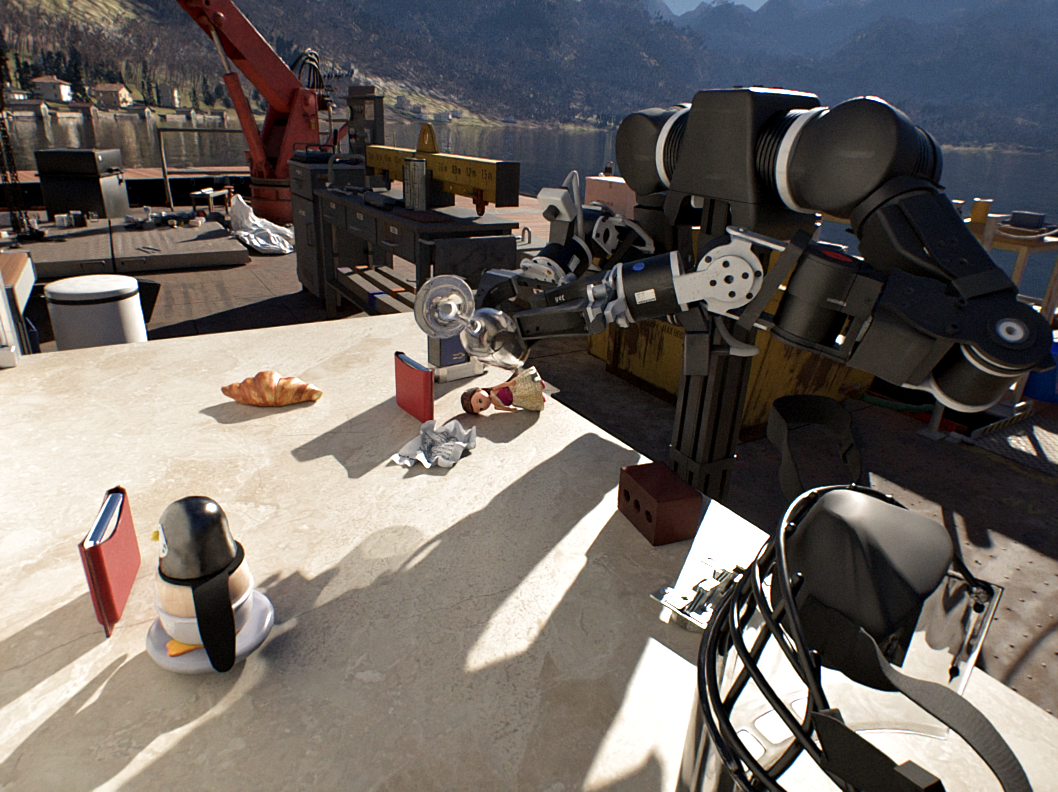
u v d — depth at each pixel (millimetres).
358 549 627
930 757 435
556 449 839
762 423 2795
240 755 418
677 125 789
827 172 611
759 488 2420
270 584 575
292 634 520
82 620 522
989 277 517
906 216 561
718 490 891
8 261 2708
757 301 574
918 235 551
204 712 447
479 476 767
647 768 422
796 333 559
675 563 627
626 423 2912
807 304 548
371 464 783
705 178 741
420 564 610
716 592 564
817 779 418
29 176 12582
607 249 817
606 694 477
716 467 869
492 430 884
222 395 956
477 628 535
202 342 1174
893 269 531
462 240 2728
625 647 522
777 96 685
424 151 3417
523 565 615
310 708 455
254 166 7788
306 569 596
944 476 2560
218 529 455
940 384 545
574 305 589
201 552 448
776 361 2553
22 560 588
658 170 821
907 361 525
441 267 2706
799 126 641
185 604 448
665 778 416
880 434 2907
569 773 417
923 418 3054
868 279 520
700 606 549
